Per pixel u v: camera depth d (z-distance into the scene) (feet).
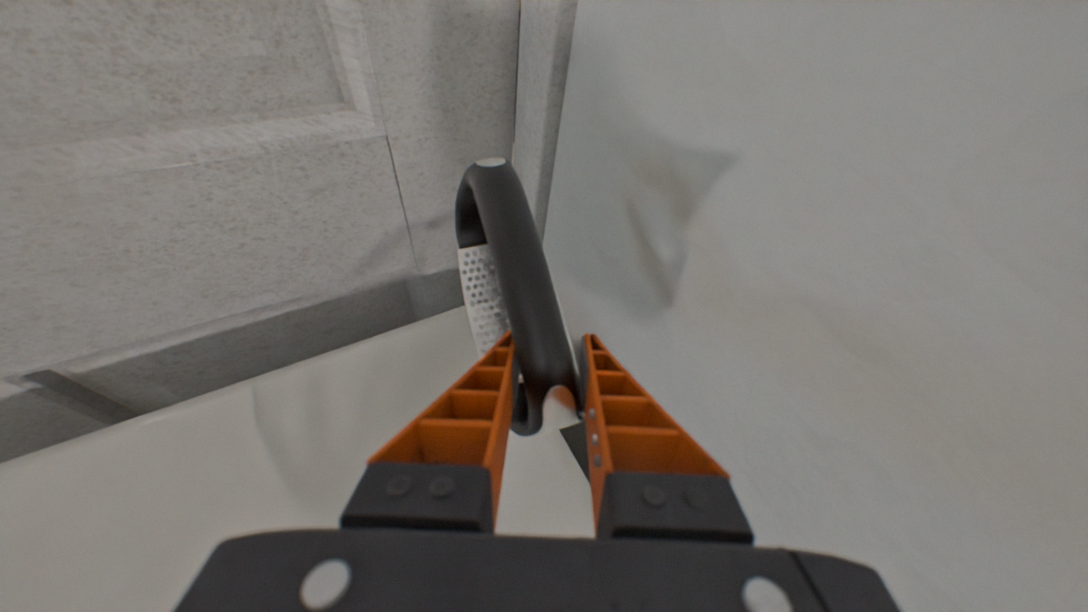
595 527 0.301
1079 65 0.285
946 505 0.459
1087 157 0.295
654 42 0.594
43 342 0.920
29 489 0.628
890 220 0.412
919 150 0.374
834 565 0.192
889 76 0.375
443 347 0.867
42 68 0.617
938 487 0.460
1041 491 0.382
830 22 0.400
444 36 0.828
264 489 0.665
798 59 0.436
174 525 0.621
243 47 0.704
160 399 1.244
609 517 0.243
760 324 0.599
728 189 0.568
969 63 0.329
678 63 0.570
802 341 0.547
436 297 1.470
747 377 0.659
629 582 0.179
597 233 0.913
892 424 0.480
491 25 0.855
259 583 0.175
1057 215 0.316
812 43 0.420
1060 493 0.371
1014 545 0.416
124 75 0.666
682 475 0.263
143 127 0.743
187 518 0.629
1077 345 0.330
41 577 0.569
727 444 0.763
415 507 0.235
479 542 0.193
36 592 0.559
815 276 0.500
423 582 0.176
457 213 0.538
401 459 0.294
